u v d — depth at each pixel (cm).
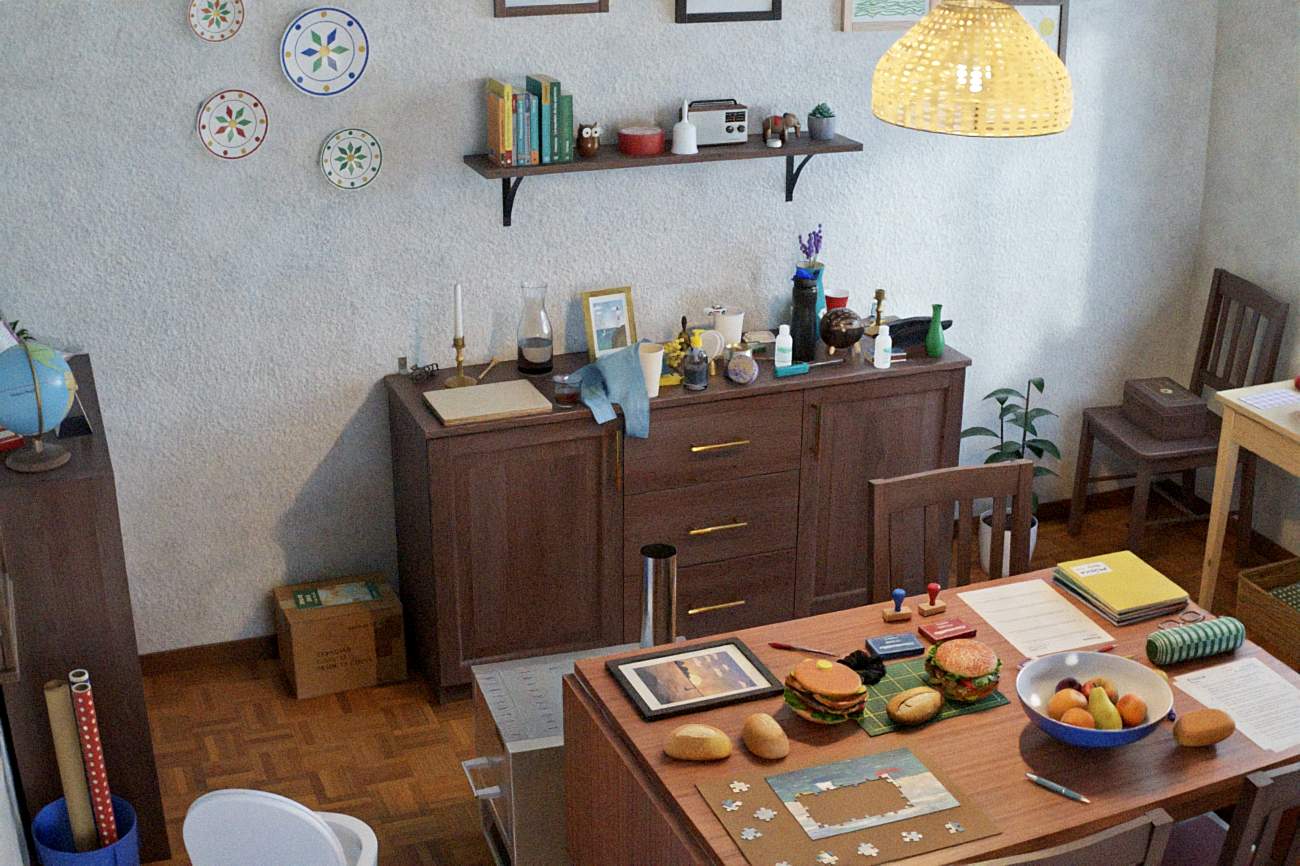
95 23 390.0
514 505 429.7
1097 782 276.6
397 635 451.1
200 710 437.7
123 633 349.6
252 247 426.0
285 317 436.0
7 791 328.1
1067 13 494.5
